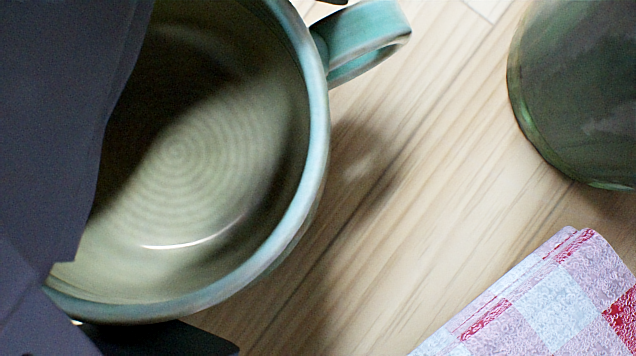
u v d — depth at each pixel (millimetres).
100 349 113
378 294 186
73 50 67
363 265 186
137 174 174
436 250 187
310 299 185
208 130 176
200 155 175
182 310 116
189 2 161
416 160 188
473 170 189
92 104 72
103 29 70
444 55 190
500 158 189
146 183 174
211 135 176
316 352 184
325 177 134
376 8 138
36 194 68
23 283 57
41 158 67
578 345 166
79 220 78
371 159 188
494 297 178
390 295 186
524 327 166
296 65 147
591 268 168
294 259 185
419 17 191
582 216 190
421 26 191
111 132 175
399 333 185
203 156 176
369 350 185
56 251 74
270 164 176
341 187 187
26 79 62
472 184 189
